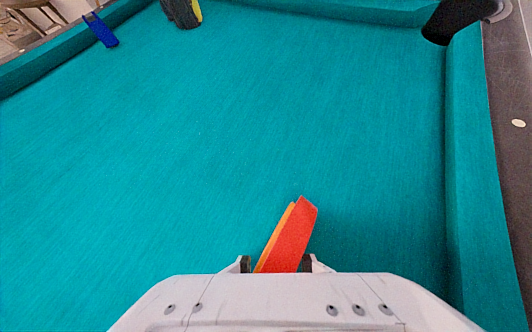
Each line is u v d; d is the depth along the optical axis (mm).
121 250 253
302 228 154
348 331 68
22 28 2189
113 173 319
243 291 92
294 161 286
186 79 426
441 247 210
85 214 286
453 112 253
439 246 211
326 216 240
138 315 81
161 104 393
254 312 77
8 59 470
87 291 234
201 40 505
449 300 187
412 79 338
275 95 364
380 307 75
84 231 273
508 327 149
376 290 87
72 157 348
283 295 87
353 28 441
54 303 232
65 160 346
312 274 104
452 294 182
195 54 474
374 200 243
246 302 84
